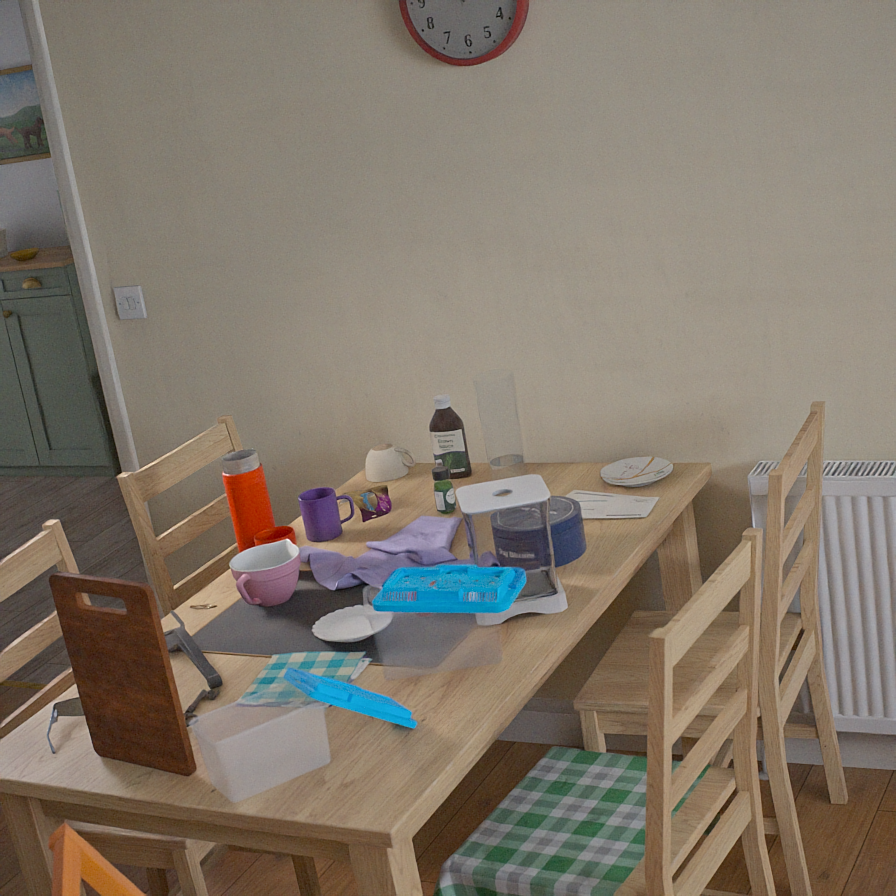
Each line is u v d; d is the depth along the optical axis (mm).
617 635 3866
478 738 2557
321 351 3965
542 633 2868
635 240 3500
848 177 3243
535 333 3687
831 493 3358
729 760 3493
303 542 3509
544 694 4020
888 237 3249
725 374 3514
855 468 3404
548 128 3500
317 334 3953
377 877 2412
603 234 3529
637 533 3236
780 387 3467
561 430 3743
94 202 4120
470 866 2738
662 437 3634
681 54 3310
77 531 6254
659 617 3564
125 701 2596
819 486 3313
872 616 3416
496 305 3707
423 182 3681
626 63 3370
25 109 6785
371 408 3957
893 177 3202
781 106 3255
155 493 3680
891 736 3614
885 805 3505
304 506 3473
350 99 3690
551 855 2734
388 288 3819
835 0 3130
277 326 3997
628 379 3623
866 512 3345
